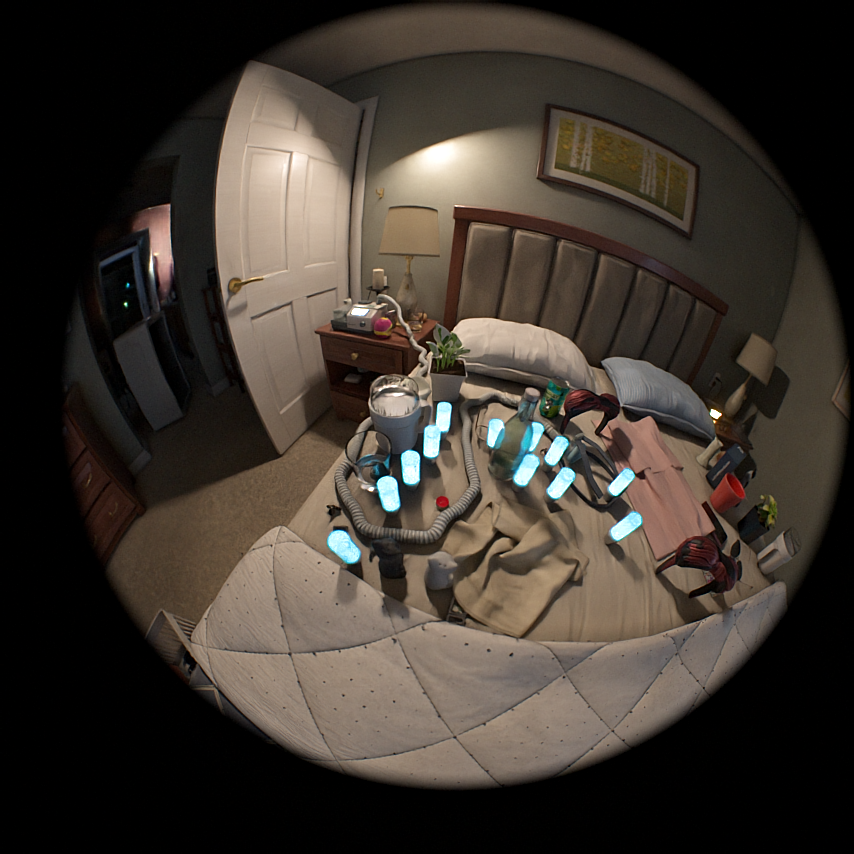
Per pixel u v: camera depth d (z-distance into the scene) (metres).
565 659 0.146
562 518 0.380
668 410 0.634
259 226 0.568
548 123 0.530
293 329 1.001
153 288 1.138
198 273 0.874
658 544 0.312
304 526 0.311
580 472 0.493
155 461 0.661
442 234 1.033
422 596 0.260
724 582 0.120
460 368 0.631
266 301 0.771
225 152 0.217
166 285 1.364
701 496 0.404
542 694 0.112
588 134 0.508
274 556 0.232
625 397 0.700
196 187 0.462
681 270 0.730
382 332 0.961
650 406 0.657
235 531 0.651
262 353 0.843
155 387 0.753
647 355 0.955
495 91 0.467
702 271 0.668
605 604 0.236
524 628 0.215
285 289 0.854
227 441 1.043
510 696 0.116
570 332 1.035
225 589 0.152
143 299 1.271
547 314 1.023
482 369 0.763
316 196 0.759
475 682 0.136
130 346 0.478
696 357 0.836
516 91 0.444
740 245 0.439
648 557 0.296
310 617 0.176
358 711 0.077
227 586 0.158
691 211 0.516
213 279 0.932
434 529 0.338
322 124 0.484
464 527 0.349
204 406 1.217
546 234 0.842
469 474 0.445
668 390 0.663
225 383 1.431
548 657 0.153
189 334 1.018
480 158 0.749
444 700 0.113
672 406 0.627
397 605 0.218
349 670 0.128
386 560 0.230
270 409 0.955
